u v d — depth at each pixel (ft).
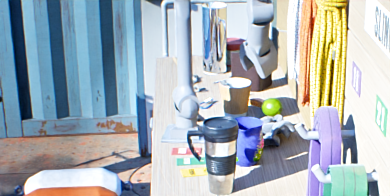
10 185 13.177
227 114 8.749
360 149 5.171
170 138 8.118
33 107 14.918
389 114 4.431
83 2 14.185
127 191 13.143
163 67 10.308
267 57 8.405
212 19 9.778
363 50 4.964
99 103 15.020
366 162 5.024
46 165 13.937
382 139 4.608
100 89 14.909
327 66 6.188
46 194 11.679
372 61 4.756
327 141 5.102
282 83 9.872
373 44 4.706
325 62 6.179
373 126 4.803
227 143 6.866
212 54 9.967
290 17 7.447
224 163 6.942
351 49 5.293
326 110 5.196
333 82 6.140
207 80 9.887
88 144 14.821
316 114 5.292
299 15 7.317
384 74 4.525
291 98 9.397
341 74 6.124
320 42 6.104
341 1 5.974
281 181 7.392
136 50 13.441
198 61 10.577
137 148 14.727
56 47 14.472
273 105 8.717
